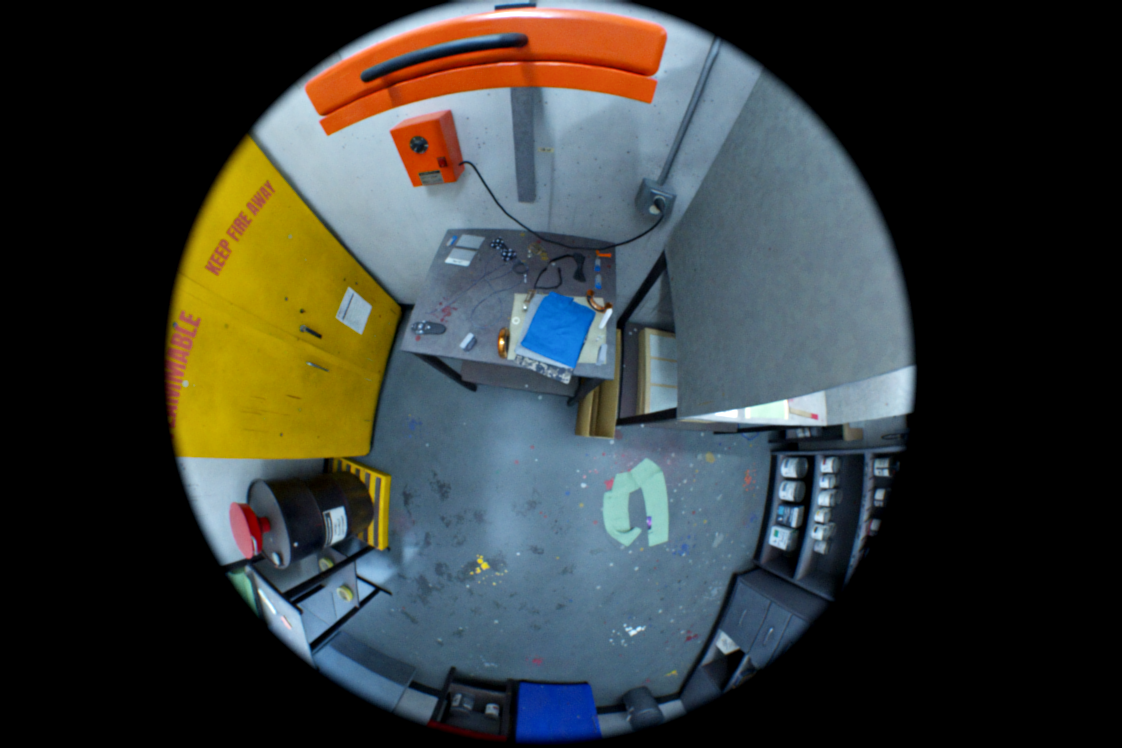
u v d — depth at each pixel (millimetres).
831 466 738
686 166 437
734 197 336
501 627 1039
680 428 1197
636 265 931
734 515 1245
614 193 609
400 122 352
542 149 492
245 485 549
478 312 722
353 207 669
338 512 864
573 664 909
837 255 132
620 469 1384
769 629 466
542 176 591
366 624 923
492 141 473
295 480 740
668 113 307
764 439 1399
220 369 329
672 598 1078
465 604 1094
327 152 387
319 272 750
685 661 815
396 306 1477
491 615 1073
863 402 363
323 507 779
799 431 1149
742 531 1196
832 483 706
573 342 654
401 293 1430
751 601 744
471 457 1401
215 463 391
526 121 385
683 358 604
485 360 681
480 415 1473
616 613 1071
